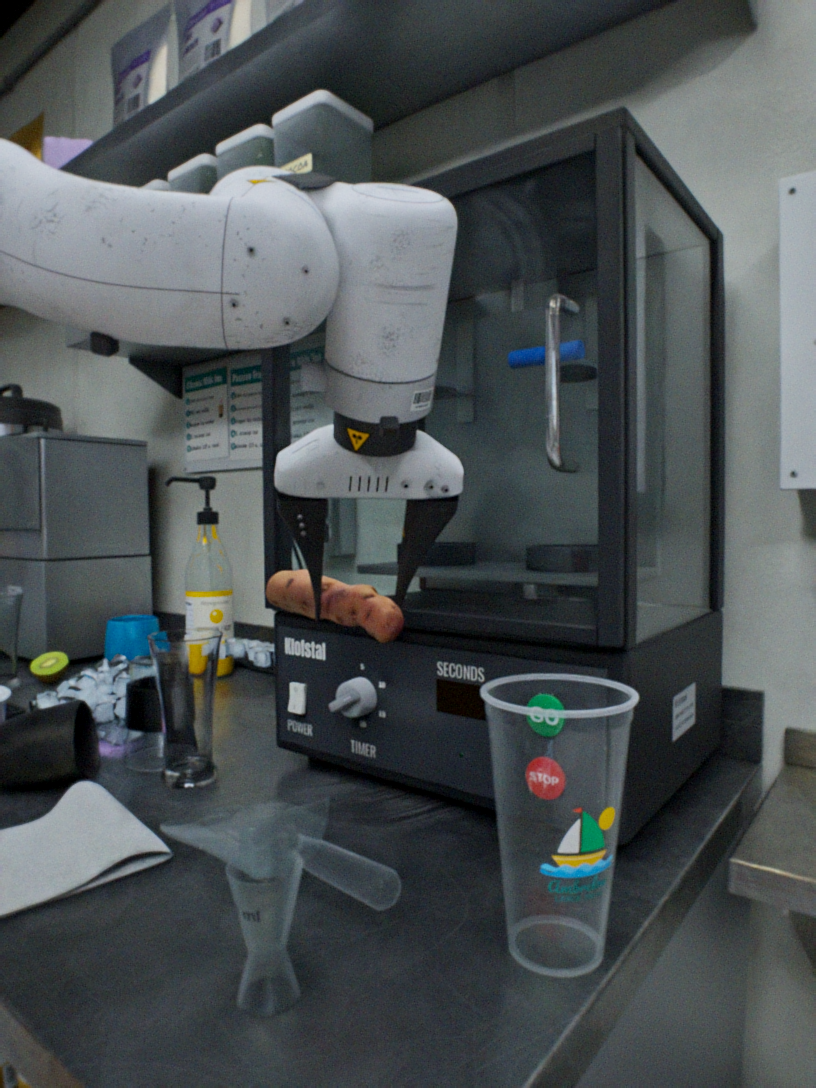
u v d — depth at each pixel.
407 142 1.041
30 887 0.486
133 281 0.320
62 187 0.311
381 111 1.018
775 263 0.741
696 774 0.715
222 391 1.316
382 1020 0.364
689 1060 0.562
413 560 0.550
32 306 0.351
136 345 1.222
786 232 0.656
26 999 0.376
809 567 0.732
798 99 0.718
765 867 0.520
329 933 0.445
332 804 0.652
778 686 0.755
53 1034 0.350
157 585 1.495
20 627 1.286
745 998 0.742
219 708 0.987
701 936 0.575
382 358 0.419
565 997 0.380
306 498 0.499
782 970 0.758
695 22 0.778
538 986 0.390
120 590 1.340
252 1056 0.338
